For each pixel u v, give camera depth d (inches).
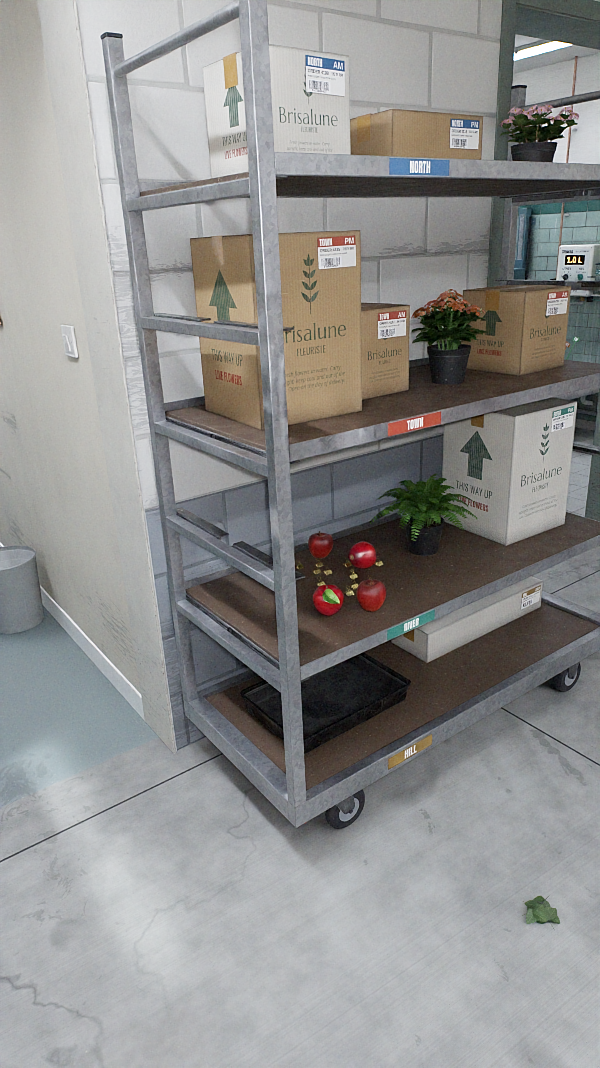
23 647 112.01
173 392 73.67
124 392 70.44
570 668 93.16
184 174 67.93
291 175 48.16
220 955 62.04
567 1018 55.86
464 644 91.42
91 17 59.63
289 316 59.81
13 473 119.24
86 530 93.77
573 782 79.68
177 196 54.78
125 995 59.07
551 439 84.00
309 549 83.46
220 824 76.07
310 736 72.14
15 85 73.96
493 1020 55.96
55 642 113.03
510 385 75.41
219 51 66.64
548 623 95.56
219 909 66.34
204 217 70.33
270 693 82.33
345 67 57.20
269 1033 55.75
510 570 78.95
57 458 96.13
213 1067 53.61
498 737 87.32
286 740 63.49
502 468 82.58
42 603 125.26
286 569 56.84
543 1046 54.02
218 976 60.27
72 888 69.22
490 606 92.46
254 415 62.06
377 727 76.74
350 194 73.18
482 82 86.19
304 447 54.74
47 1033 56.45
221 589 77.55
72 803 79.88
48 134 70.18
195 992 59.06
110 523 85.12
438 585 76.29
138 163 65.15
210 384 67.86
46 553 114.81
